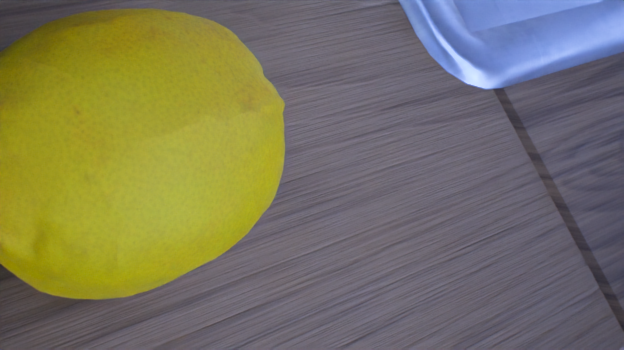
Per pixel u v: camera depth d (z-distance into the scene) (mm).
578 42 327
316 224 250
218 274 231
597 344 281
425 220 269
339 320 242
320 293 243
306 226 249
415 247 263
